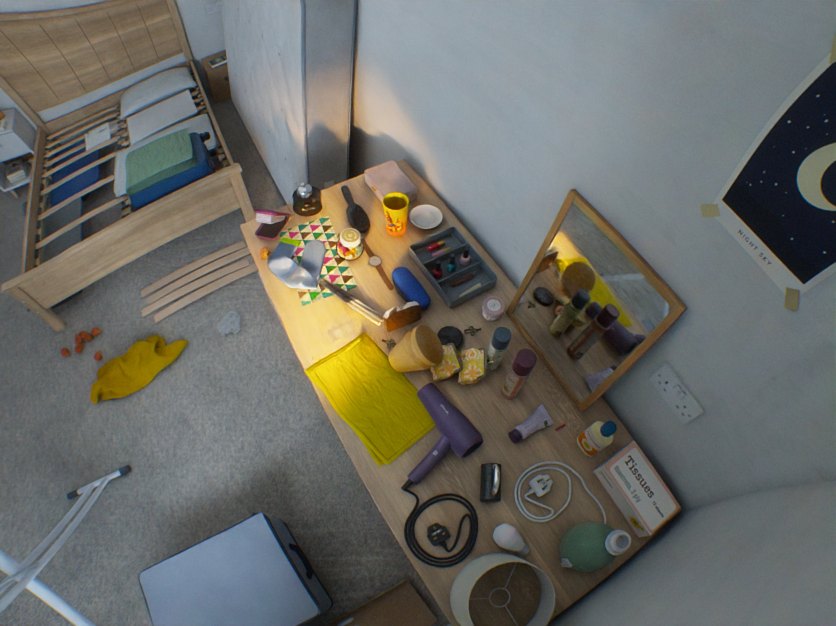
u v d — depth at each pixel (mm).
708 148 576
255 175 2705
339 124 1784
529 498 993
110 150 2987
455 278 1335
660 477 1011
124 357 1972
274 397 1920
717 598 508
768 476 684
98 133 2653
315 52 1453
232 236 2426
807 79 413
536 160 1005
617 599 739
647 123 667
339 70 1571
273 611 1195
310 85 1562
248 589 1229
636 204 785
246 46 2184
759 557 527
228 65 2886
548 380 1171
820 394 543
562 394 1149
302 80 1542
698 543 714
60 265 1804
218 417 1859
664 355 879
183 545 1533
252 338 2078
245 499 1667
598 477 1012
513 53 880
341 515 1651
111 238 1905
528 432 1062
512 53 883
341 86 1636
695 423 849
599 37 655
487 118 1096
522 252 1248
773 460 663
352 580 1506
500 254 1367
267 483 1710
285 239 1418
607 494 997
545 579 793
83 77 2620
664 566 733
